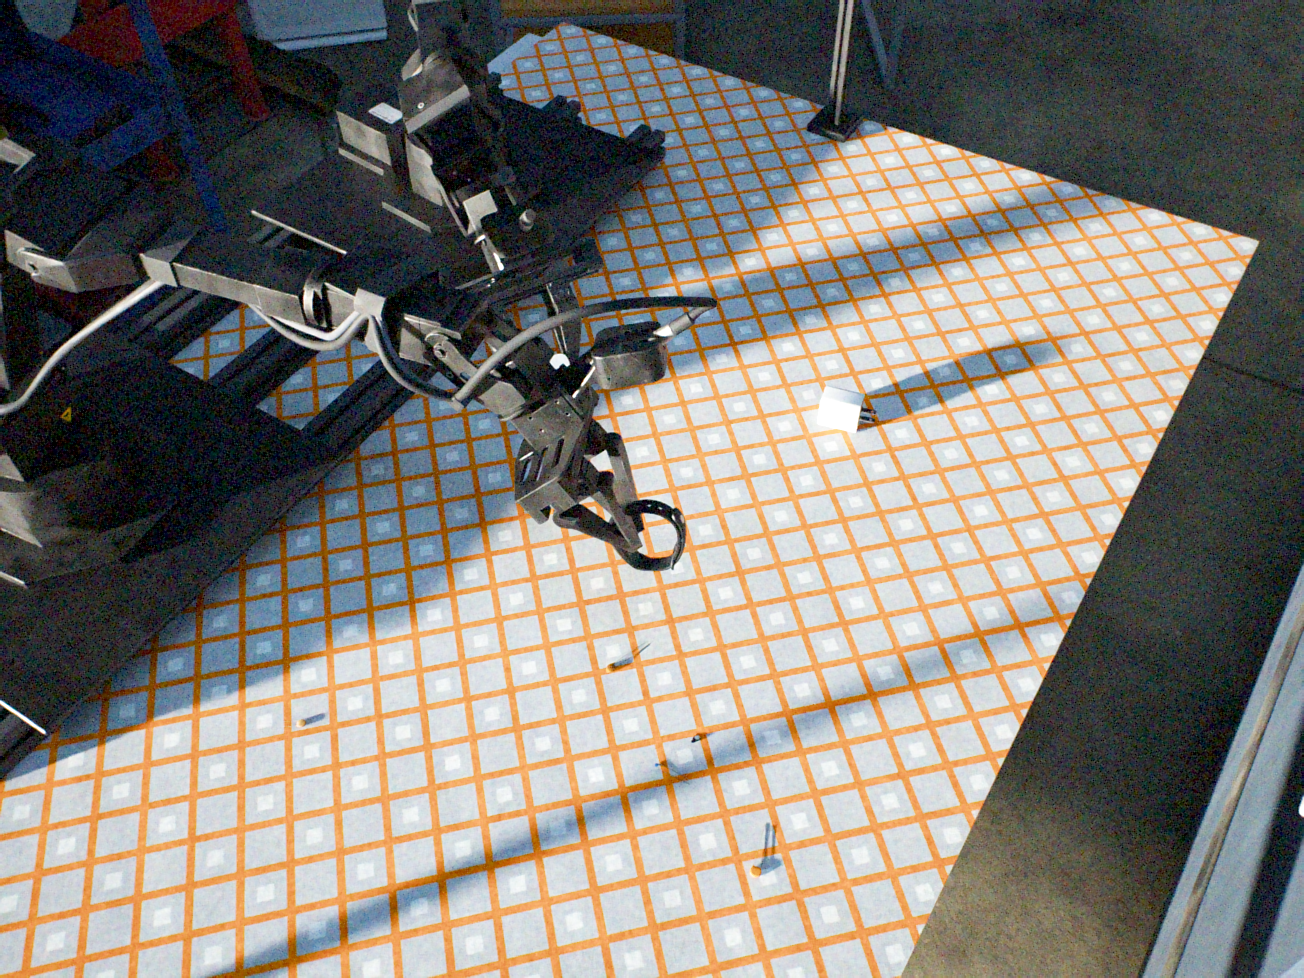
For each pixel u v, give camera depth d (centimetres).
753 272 147.5
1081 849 178.0
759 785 103.0
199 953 94.6
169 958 94.4
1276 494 221.6
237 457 122.5
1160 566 211.3
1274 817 122.1
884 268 147.6
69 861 99.7
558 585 117.1
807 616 114.2
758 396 133.6
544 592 116.5
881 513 122.3
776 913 95.8
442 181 100.6
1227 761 169.3
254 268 83.0
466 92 100.2
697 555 119.2
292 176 291.2
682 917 95.7
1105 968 167.0
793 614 114.4
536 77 177.2
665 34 319.5
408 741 106.3
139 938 95.5
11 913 97.1
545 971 93.2
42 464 111.2
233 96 313.2
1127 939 169.5
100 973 93.8
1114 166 288.4
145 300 241.6
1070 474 125.4
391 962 93.9
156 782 104.2
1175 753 187.9
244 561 119.6
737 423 130.9
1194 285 144.4
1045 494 123.6
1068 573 117.1
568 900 96.7
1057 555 118.5
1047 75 314.8
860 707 107.8
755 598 115.7
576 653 111.9
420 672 110.9
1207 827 158.6
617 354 79.2
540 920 95.7
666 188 159.0
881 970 92.9
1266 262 264.3
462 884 97.8
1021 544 119.5
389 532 121.7
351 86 316.9
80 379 130.2
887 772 103.6
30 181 85.0
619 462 88.6
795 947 94.1
